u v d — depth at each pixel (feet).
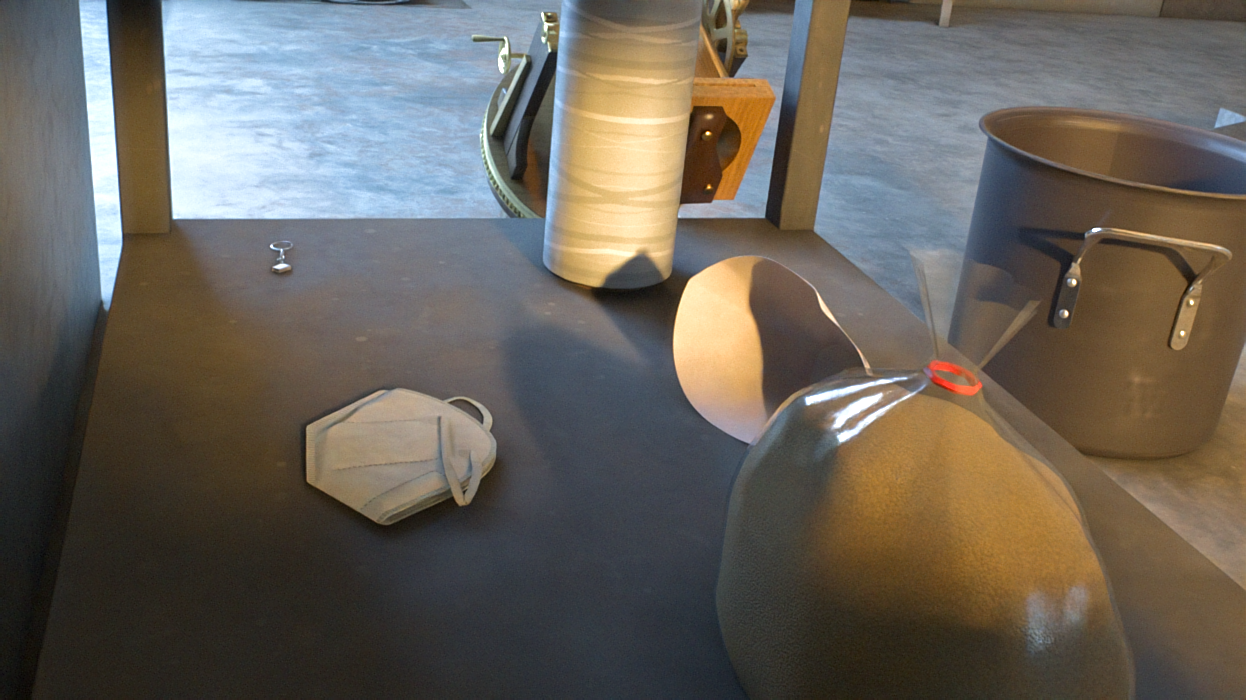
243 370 2.792
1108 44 12.288
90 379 3.926
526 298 3.337
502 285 3.404
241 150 6.282
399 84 7.885
